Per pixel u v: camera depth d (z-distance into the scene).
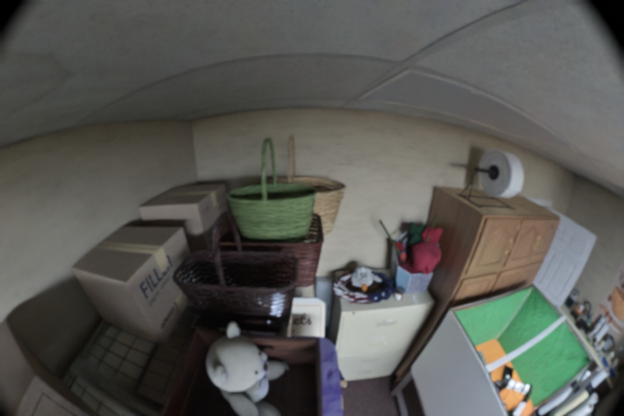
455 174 1.389
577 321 0.792
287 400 0.366
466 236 1.055
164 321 0.493
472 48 0.170
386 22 0.179
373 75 0.452
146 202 0.813
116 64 0.173
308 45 0.286
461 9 0.096
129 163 0.716
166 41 0.178
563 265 1.135
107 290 0.388
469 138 1.249
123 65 0.189
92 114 0.344
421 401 1.079
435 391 0.939
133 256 0.468
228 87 0.555
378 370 1.806
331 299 1.832
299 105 1.138
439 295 1.313
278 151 1.361
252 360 0.288
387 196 1.491
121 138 0.634
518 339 1.031
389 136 1.298
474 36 0.136
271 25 0.205
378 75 0.446
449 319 1.017
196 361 0.378
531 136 0.613
